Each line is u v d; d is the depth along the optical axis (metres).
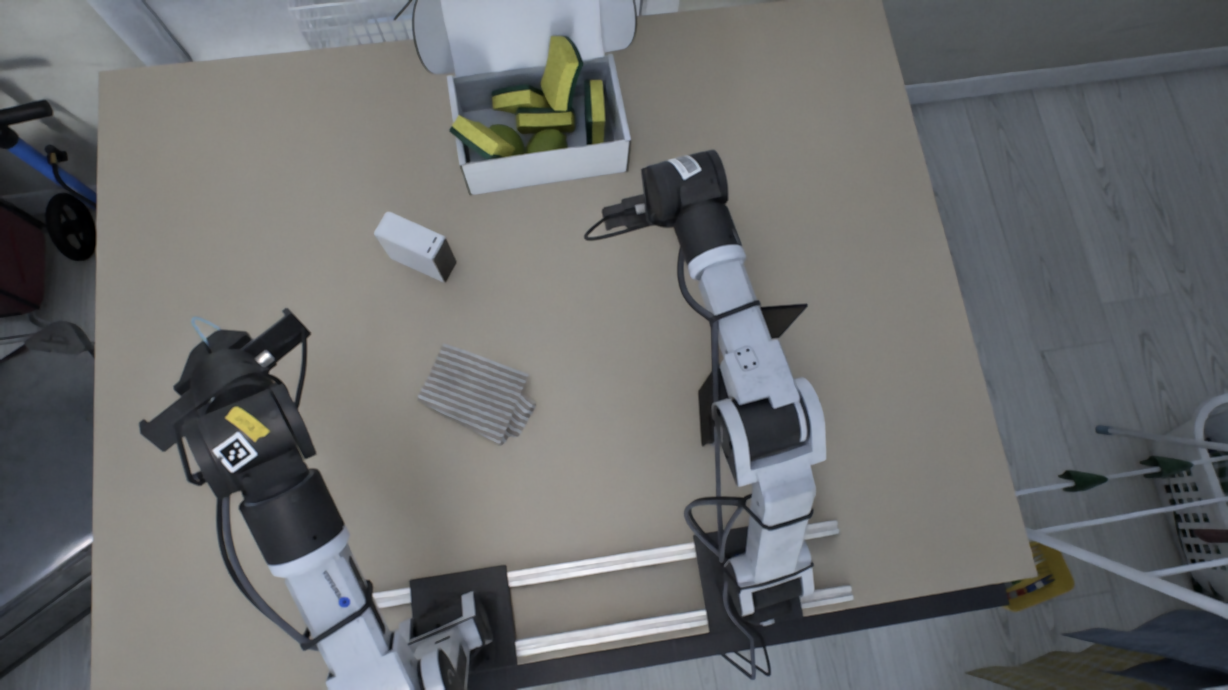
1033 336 1.955
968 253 2.004
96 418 1.100
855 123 1.272
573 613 1.063
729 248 0.748
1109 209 2.054
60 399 1.465
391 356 1.141
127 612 1.038
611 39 1.135
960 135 2.090
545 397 1.136
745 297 0.747
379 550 1.072
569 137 1.240
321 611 0.566
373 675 0.580
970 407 1.161
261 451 0.529
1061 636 1.776
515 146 1.174
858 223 1.228
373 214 1.195
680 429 1.133
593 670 1.048
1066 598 1.798
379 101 1.244
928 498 1.124
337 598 0.567
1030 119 2.112
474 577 1.043
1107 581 1.811
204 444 0.516
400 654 0.592
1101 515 1.849
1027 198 2.051
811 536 1.083
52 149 1.495
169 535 1.065
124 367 1.119
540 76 1.188
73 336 1.493
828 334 1.179
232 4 1.374
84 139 1.673
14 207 1.705
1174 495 1.800
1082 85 2.146
